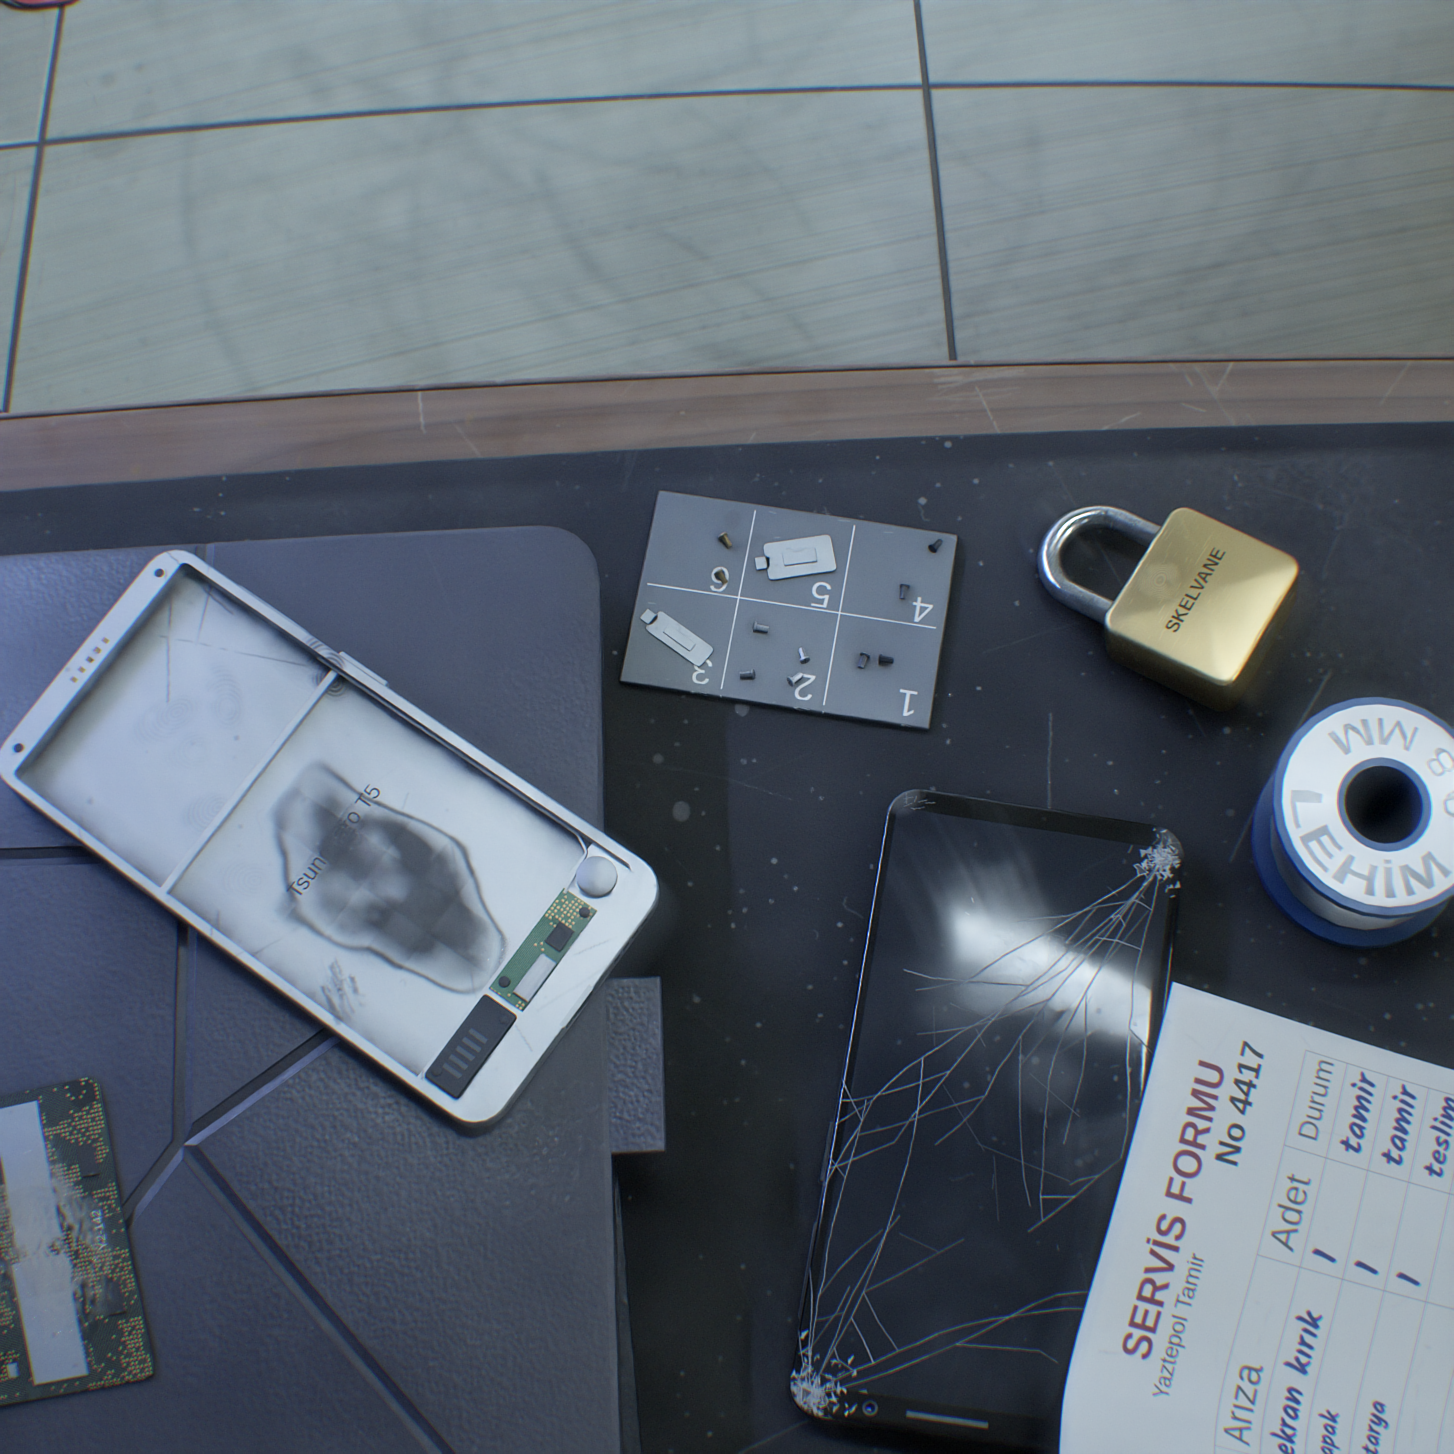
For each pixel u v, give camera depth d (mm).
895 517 596
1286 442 602
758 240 1507
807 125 1540
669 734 577
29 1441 495
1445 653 580
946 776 571
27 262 1519
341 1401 498
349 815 544
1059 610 586
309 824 544
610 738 577
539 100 1554
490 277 1502
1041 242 1503
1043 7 1574
